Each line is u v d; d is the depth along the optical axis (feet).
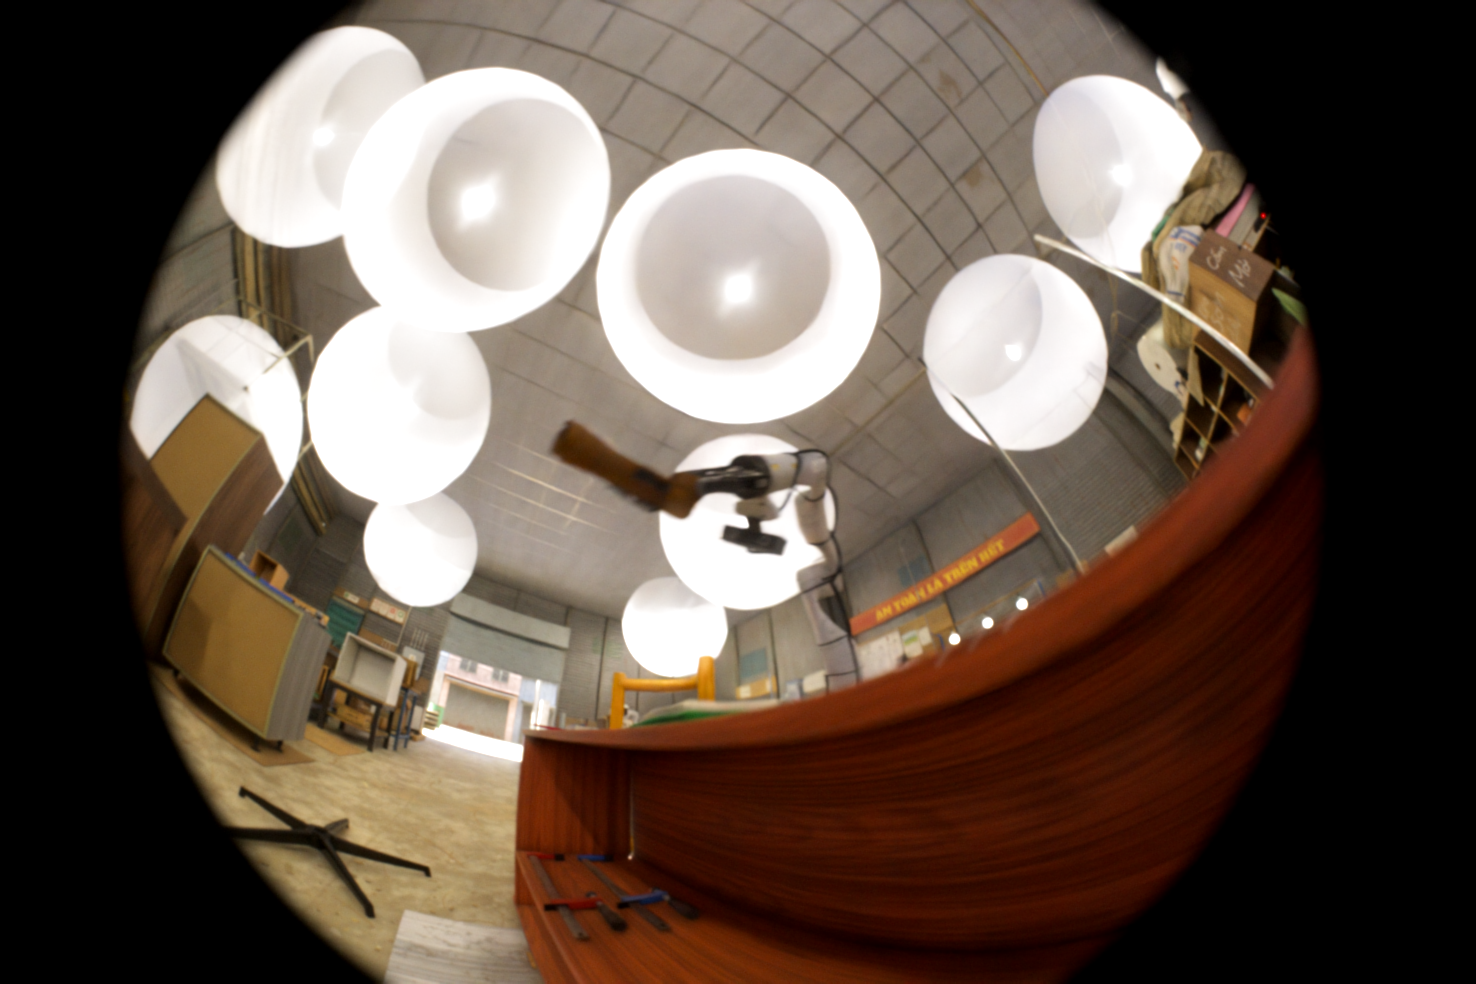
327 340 8.999
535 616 26.021
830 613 23.379
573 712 22.841
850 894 0.850
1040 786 0.605
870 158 7.271
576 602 27.895
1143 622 0.562
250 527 2.671
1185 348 4.219
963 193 7.589
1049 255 8.468
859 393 13.974
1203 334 2.324
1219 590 0.317
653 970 0.492
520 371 12.331
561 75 4.857
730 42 4.638
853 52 4.594
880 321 11.565
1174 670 0.386
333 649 5.492
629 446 15.613
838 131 6.721
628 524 19.845
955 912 0.477
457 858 1.742
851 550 23.176
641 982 0.397
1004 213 7.751
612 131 6.575
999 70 3.657
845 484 18.140
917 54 4.184
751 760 1.799
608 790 2.562
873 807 1.085
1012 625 0.276
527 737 2.487
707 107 6.276
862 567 23.100
